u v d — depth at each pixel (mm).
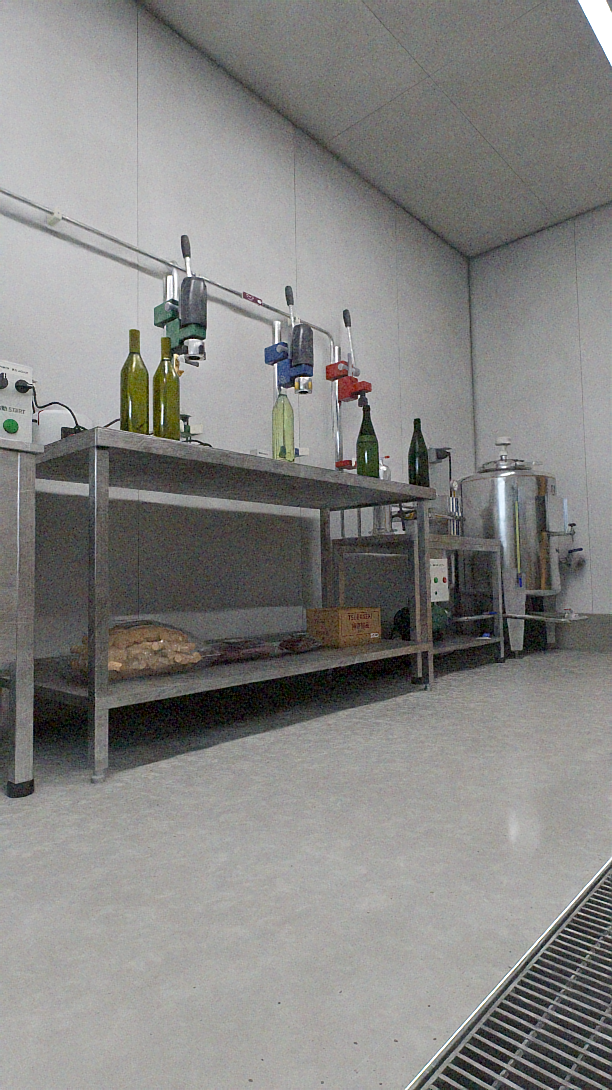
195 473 2028
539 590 3634
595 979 738
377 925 861
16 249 2110
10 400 1487
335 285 3414
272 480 2199
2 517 1420
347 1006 699
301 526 3096
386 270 3802
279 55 2807
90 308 2303
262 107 3059
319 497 2676
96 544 1529
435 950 801
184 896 950
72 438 1601
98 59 2388
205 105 2782
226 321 2802
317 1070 608
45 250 2186
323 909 905
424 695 2541
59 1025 677
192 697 2524
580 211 4055
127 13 2500
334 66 2873
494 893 942
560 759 1621
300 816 1264
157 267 2538
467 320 4570
